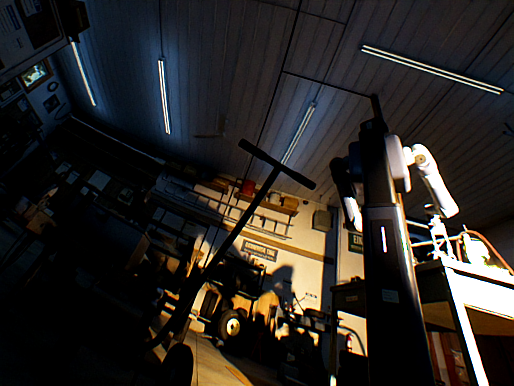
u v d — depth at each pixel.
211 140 5.604
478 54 2.459
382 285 0.546
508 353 2.558
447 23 2.461
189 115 5.328
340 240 4.912
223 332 2.759
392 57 2.931
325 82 3.640
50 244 0.835
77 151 6.203
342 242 4.886
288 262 4.513
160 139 6.489
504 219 3.821
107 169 5.901
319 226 4.802
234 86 4.358
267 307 3.781
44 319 0.897
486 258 0.795
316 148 4.555
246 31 3.636
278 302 3.858
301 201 5.778
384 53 2.911
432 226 1.072
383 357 0.420
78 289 1.926
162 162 5.962
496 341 2.721
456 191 3.901
